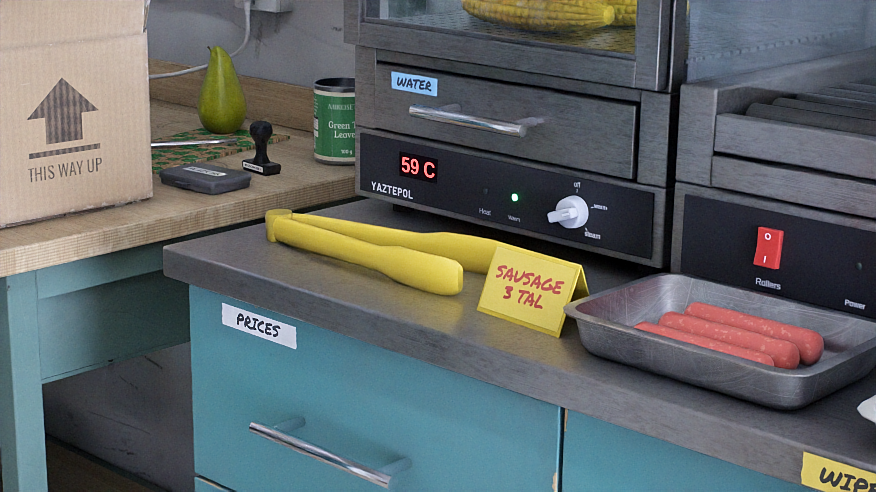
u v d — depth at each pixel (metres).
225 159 1.969
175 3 2.331
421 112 1.414
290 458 1.390
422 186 1.495
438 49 1.427
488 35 1.388
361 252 1.351
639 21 1.270
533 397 1.151
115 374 2.624
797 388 1.037
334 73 2.124
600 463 1.143
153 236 1.688
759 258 1.221
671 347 1.091
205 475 1.483
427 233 1.377
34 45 1.607
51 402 2.779
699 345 1.104
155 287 1.793
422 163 1.488
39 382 1.640
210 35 2.289
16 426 1.630
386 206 1.583
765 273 1.229
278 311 1.332
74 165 1.668
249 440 1.426
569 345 1.178
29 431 1.642
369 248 1.344
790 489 1.035
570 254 1.420
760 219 1.223
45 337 1.695
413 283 1.310
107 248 1.646
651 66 1.270
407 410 1.274
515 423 1.194
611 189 1.340
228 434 1.446
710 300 1.220
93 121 1.673
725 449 1.040
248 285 1.353
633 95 1.309
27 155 1.626
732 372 1.061
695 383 1.090
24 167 1.627
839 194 1.170
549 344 1.179
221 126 2.079
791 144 1.194
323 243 1.387
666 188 1.308
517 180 1.411
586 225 1.366
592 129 1.340
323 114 1.932
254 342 1.395
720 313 1.171
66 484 2.531
